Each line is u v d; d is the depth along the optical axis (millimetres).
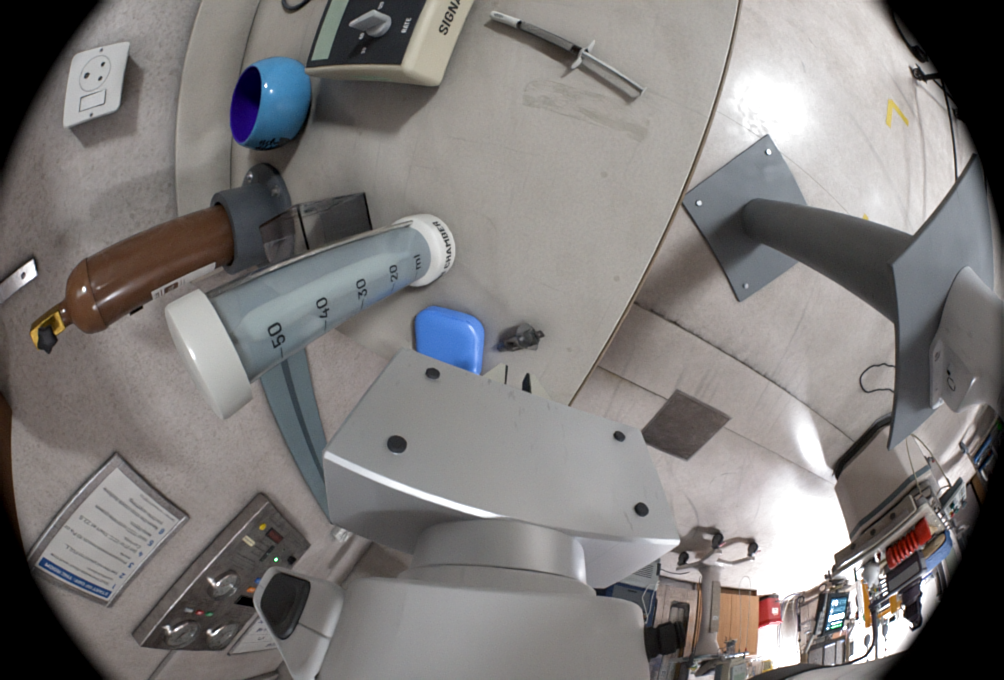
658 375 1136
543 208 189
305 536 994
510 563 59
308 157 237
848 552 300
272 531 675
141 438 261
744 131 578
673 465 1316
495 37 134
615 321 207
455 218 217
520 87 151
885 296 162
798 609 1424
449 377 122
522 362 257
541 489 86
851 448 749
